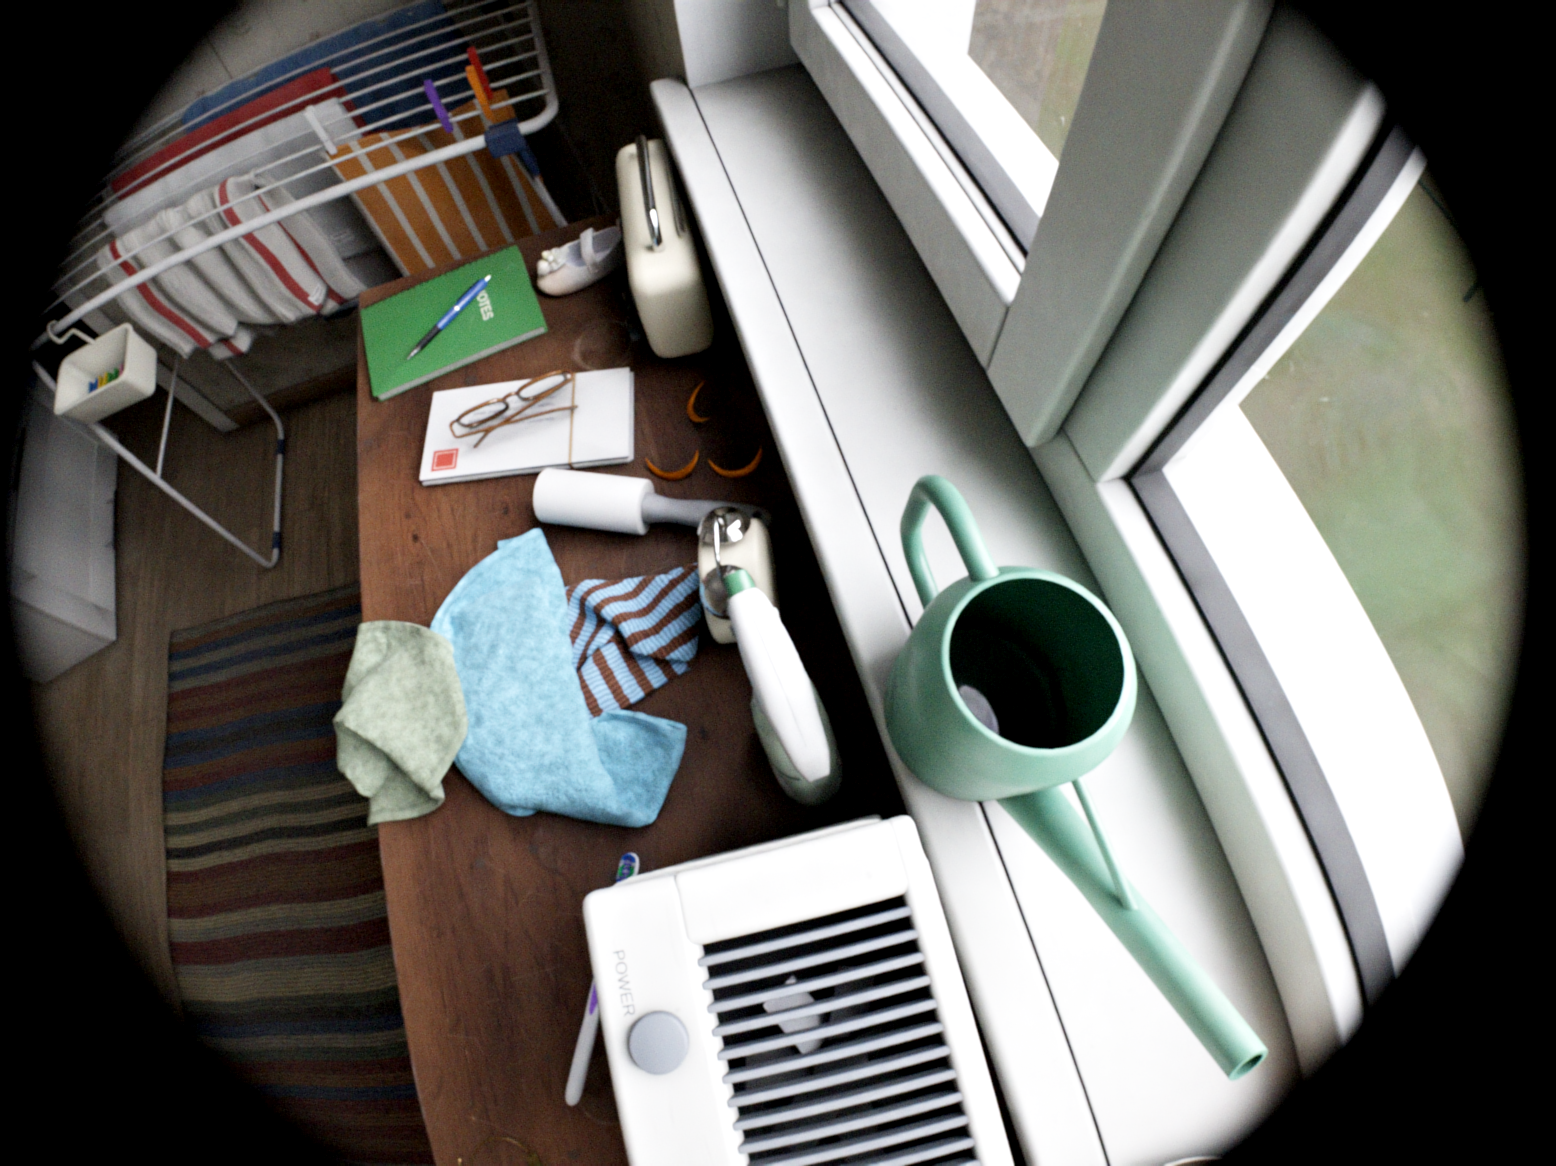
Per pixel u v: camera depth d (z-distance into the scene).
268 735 1.455
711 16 0.597
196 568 1.659
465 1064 0.465
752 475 0.651
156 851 1.361
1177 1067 0.307
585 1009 0.478
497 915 0.510
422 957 0.499
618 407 0.680
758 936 0.291
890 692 0.358
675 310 0.628
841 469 0.465
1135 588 0.371
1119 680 0.295
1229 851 0.338
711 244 0.562
